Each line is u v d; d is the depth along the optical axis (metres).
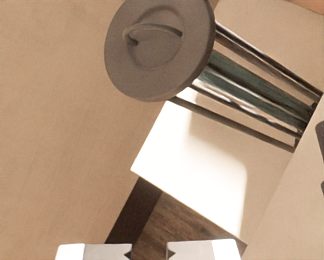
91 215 1.382
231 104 0.596
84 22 1.191
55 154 1.245
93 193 1.364
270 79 0.897
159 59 0.442
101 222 1.414
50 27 1.136
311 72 0.874
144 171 0.937
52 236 1.314
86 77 1.239
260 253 0.389
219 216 0.866
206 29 0.429
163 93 0.429
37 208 1.257
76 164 1.297
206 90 0.560
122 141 1.378
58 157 1.254
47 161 1.236
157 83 0.433
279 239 0.386
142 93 0.436
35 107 1.170
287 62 0.894
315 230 0.379
